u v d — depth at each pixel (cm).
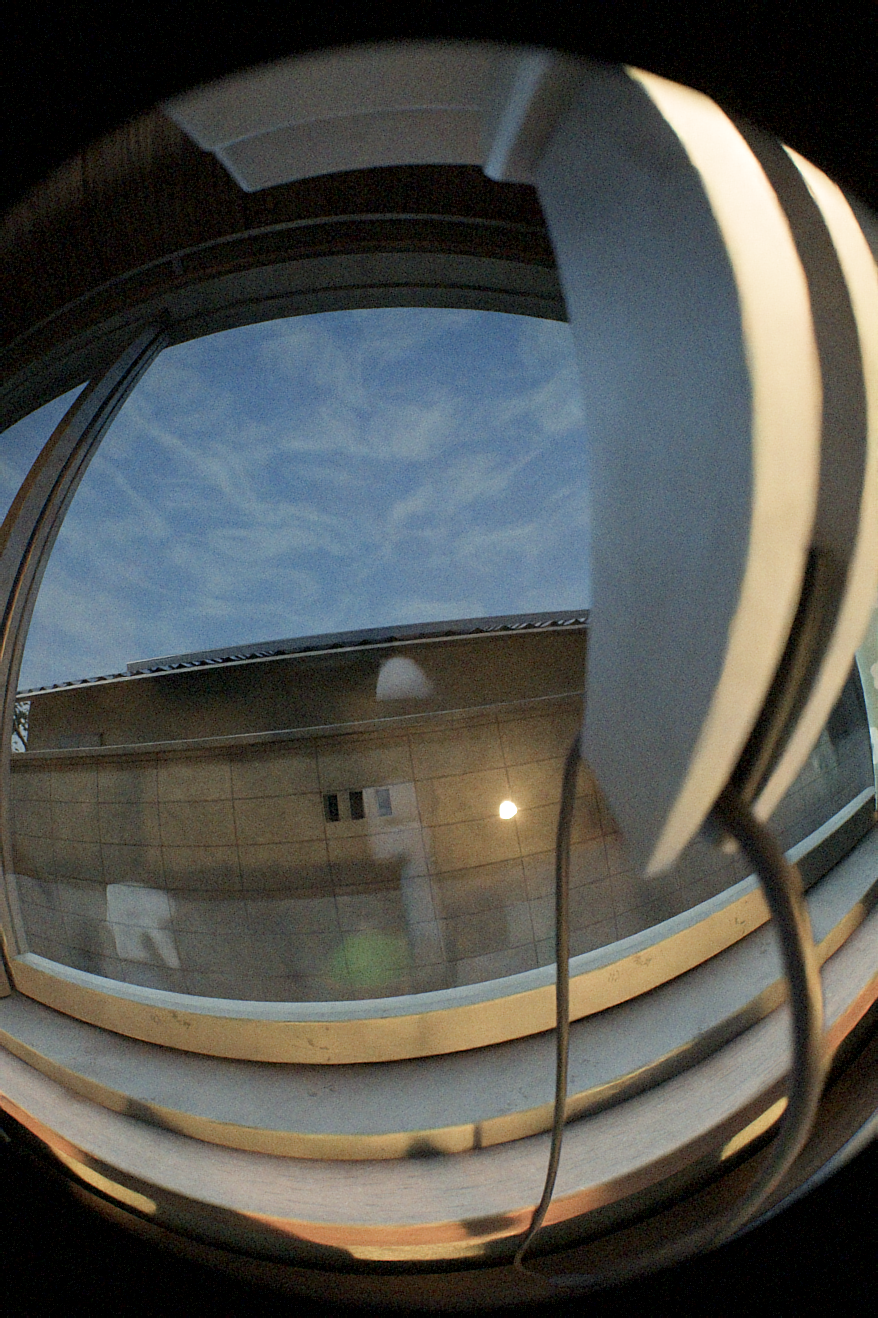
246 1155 6.2
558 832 8.2
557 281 42.7
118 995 12.7
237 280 34.8
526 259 41.2
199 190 29.6
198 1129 6.6
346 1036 14.1
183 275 33.6
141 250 39.8
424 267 40.0
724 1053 9.1
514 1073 11.9
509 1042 14.8
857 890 13.4
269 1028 13.7
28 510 19.9
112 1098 6.0
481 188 47.6
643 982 15.9
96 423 27.4
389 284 41.7
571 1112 8.8
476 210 55.2
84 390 24.9
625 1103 8.7
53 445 21.5
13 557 18.9
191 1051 12.5
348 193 45.9
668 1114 6.9
